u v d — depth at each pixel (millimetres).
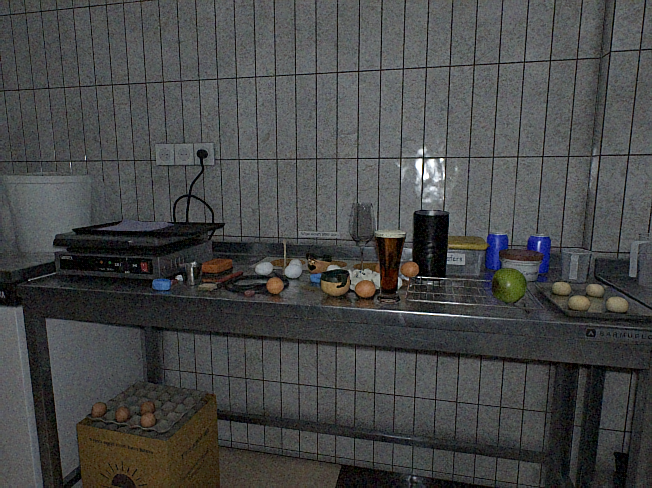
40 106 1815
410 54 1455
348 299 1074
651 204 1302
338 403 1715
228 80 1612
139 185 1766
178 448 1318
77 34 1724
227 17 1576
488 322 945
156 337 1828
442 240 1210
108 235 1255
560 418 1474
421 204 1524
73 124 1792
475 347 968
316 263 1295
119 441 1310
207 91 1637
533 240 1329
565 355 927
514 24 1371
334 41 1504
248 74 1591
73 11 1713
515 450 1546
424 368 1613
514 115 1411
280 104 1582
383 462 1710
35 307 1235
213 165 1679
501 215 1468
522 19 1364
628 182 1306
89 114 1768
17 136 1864
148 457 1288
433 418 1635
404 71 1467
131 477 1319
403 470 1696
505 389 1556
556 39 1351
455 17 1406
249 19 1559
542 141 1405
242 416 1767
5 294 1251
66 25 1729
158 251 1254
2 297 1254
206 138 1668
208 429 1488
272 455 1811
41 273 1324
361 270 1236
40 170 1864
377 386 1666
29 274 1283
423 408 1638
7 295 1249
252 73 1587
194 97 1653
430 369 1608
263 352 1756
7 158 1894
